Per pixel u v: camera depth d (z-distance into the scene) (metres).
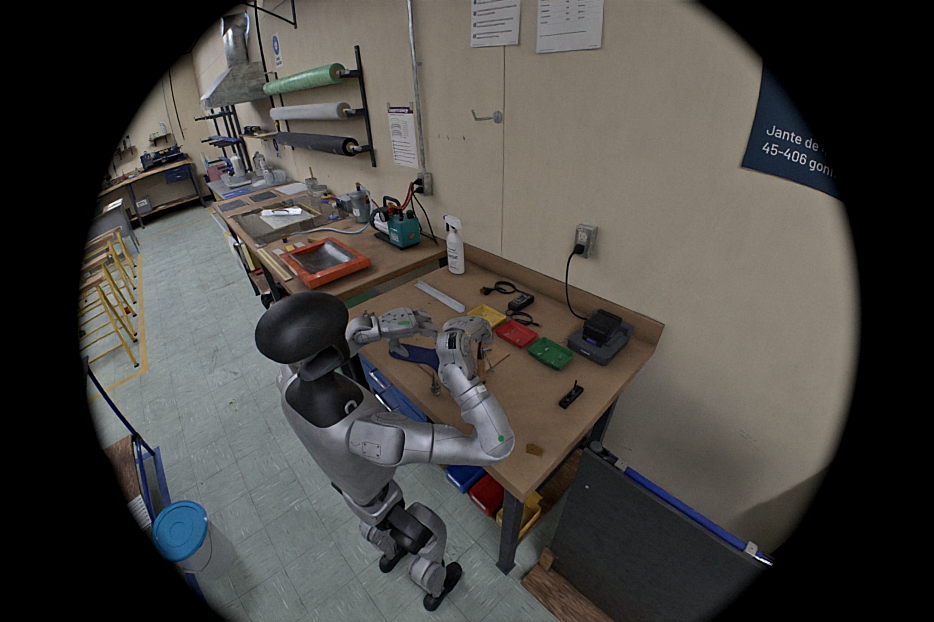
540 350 1.080
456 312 1.273
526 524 1.159
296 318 0.470
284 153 2.970
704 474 1.164
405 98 1.479
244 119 3.549
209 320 2.776
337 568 1.285
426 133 1.483
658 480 1.350
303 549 1.342
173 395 2.067
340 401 0.568
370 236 1.781
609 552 0.884
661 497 0.675
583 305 1.232
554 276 1.309
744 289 0.837
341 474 0.595
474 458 0.569
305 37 1.867
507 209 1.336
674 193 0.871
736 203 0.769
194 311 2.904
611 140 0.931
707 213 0.830
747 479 1.034
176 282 3.399
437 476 1.626
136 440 1.550
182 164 5.170
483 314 1.241
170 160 5.329
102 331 2.695
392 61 1.428
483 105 1.196
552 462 0.771
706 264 0.887
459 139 1.357
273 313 0.472
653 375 1.167
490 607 1.168
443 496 1.543
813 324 0.733
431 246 1.649
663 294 1.019
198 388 2.122
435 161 1.522
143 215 5.105
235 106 3.642
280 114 2.286
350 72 1.588
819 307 0.708
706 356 0.993
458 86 1.236
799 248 0.699
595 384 0.959
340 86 1.820
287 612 1.131
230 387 2.130
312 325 0.479
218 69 3.671
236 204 2.475
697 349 1.007
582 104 0.942
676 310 1.008
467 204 1.493
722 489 1.127
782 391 0.853
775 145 0.646
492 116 1.157
